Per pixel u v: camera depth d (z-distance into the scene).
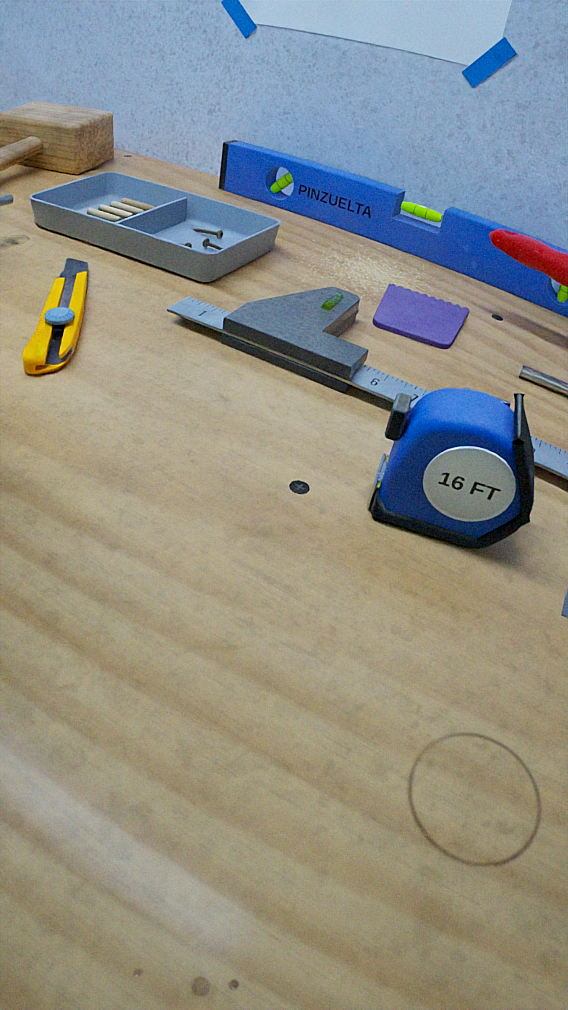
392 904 0.182
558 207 0.524
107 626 0.244
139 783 0.201
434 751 0.224
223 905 0.176
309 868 0.188
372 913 0.179
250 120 0.630
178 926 0.169
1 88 0.774
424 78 0.519
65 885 0.172
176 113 0.669
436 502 0.291
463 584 0.287
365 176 0.604
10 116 0.610
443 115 0.531
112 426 0.333
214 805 0.199
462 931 0.177
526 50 0.463
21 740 0.204
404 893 0.185
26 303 0.417
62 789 0.194
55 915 0.165
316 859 0.190
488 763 0.223
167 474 0.312
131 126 0.708
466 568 0.294
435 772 0.218
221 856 0.187
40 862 0.176
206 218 0.550
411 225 0.564
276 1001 0.157
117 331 0.404
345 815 0.202
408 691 0.242
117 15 0.630
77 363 0.371
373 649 0.254
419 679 0.247
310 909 0.178
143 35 0.630
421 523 0.302
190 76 0.633
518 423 0.262
